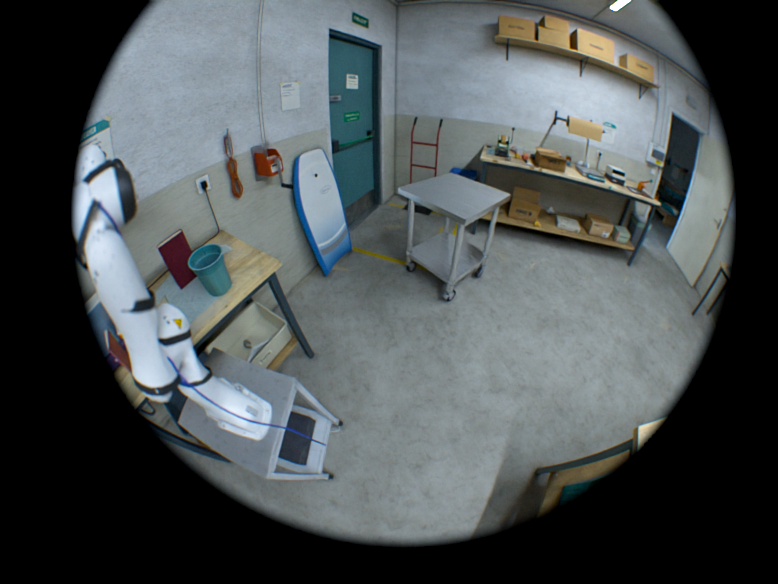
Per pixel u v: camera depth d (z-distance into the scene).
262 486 0.385
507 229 2.720
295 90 1.388
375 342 1.419
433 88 2.674
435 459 0.710
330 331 1.470
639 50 1.237
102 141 0.288
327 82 1.672
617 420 0.569
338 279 1.950
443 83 2.598
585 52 1.522
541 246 2.390
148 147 0.562
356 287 1.878
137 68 0.341
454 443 0.790
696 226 1.335
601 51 1.419
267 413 0.413
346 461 0.678
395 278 1.991
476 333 1.473
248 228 1.293
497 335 1.441
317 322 1.528
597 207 2.449
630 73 1.351
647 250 2.133
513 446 0.707
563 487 0.285
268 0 0.844
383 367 1.251
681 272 1.545
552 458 0.552
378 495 0.502
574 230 2.232
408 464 0.687
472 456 0.702
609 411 0.665
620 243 1.991
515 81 2.257
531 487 0.421
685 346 0.680
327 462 0.653
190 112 0.740
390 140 3.066
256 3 0.784
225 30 0.712
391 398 1.061
